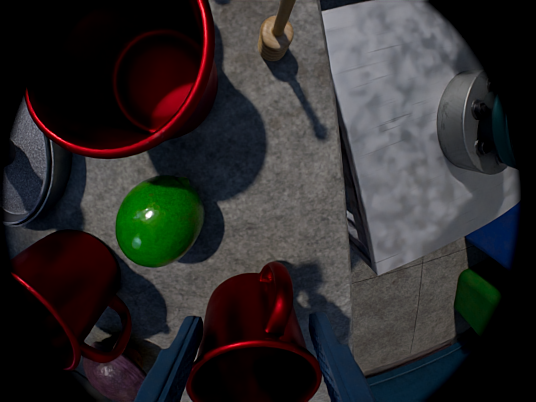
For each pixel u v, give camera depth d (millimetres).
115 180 167
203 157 168
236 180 175
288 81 158
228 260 194
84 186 166
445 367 1276
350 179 328
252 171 174
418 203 317
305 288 209
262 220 186
